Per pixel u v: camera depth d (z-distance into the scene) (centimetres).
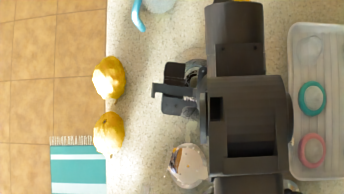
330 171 55.6
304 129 56.9
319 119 56.6
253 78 23.4
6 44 166.7
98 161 154.6
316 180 56.4
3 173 161.2
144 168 60.5
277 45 59.2
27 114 161.7
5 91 164.5
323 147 54.6
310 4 59.0
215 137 21.6
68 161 156.5
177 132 60.2
